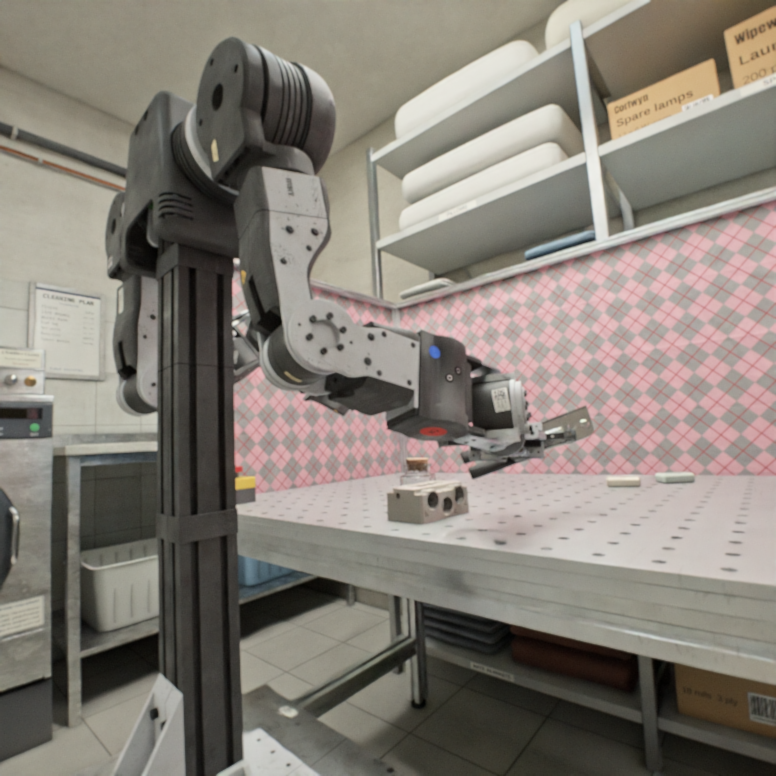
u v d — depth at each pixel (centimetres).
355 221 250.8
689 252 101.0
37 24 169.7
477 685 150.7
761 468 90.8
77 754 122.9
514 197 142.9
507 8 176.6
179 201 41.3
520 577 44.7
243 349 66.2
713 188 141.3
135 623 164.0
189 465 43.6
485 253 187.1
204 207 42.9
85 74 195.8
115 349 56.3
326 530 64.4
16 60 185.1
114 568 158.8
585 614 42.4
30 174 192.7
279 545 73.6
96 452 148.4
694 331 99.8
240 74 33.7
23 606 126.5
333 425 132.1
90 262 208.3
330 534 63.7
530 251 143.0
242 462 108.4
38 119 196.9
